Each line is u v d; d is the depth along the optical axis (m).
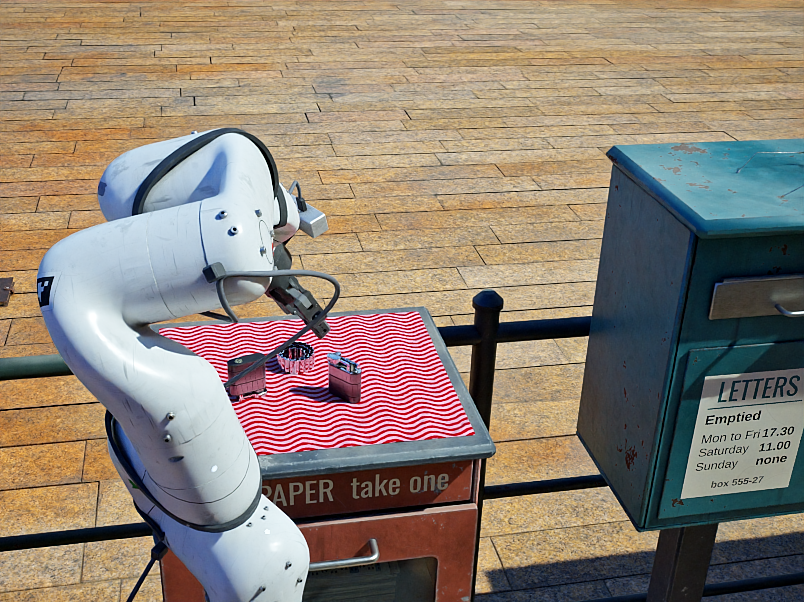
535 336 1.884
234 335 1.628
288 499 1.383
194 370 0.763
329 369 1.464
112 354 0.724
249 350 1.586
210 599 0.891
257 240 0.742
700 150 1.662
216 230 0.728
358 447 1.365
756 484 1.685
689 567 1.926
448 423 1.423
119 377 0.725
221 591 0.868
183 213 0.743
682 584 1.944
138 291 0.734
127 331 0.746
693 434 1.604
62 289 0.727
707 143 1.697
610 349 1.747
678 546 1.897
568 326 1.892
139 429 0.752
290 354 1.554
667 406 1.571
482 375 1.896
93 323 0.726
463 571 1.494
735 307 1.499
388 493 1.414
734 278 1.474
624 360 1.691
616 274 1.701
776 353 1.562
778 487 1.699
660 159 1.613
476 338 1.858
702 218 1.393
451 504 1.572
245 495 0.827
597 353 1.806
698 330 1.514
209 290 0.738
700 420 1.593
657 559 1.986
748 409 1.603
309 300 1.253
